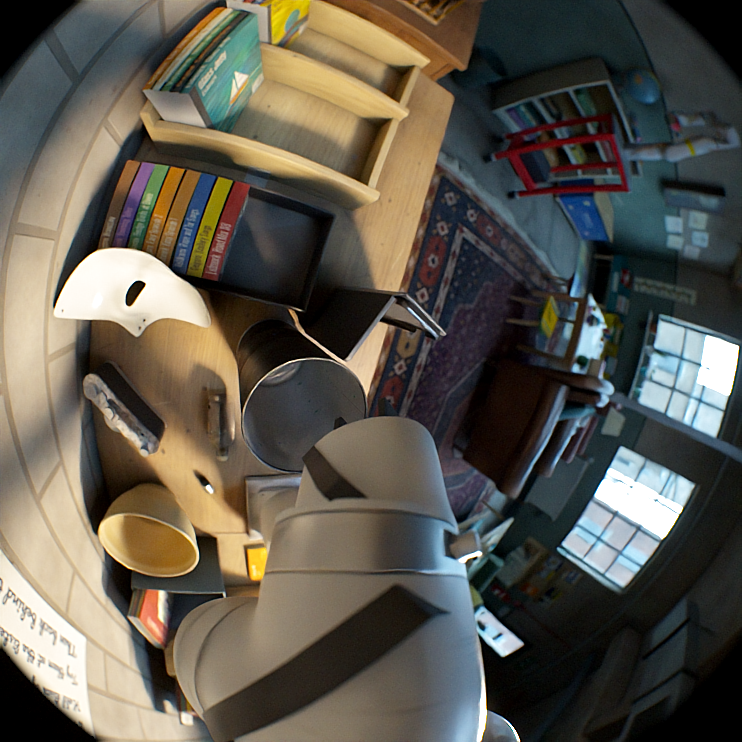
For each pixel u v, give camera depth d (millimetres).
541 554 2717
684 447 1474
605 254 2660
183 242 203
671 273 1775
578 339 1478
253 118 226
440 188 1198
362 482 90
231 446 362
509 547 3213
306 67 186
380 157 291
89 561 143
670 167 744
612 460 2299
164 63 76
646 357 2130
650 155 507
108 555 204
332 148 292
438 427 1729
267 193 256
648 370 2163
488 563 2617
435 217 1238
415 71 255
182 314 268
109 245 160
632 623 1016
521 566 2639
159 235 187
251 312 327
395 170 358
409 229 404
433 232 1260
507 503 3234
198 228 210
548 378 1327
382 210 371
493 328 1727
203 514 362
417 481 90
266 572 64
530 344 2082
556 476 2868
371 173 294
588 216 1713
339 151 298
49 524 90
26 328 89
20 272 67
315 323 353
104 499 246
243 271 301
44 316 114
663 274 1886
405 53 227
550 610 2169
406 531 66
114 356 241
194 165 224
